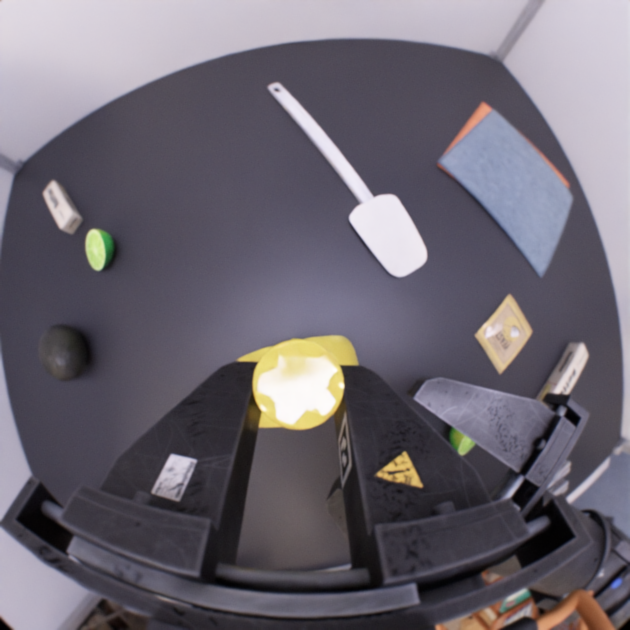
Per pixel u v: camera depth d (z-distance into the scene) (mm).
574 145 320
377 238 309
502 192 324
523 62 321
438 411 108
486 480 290
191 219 310
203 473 57
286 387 84
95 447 276
